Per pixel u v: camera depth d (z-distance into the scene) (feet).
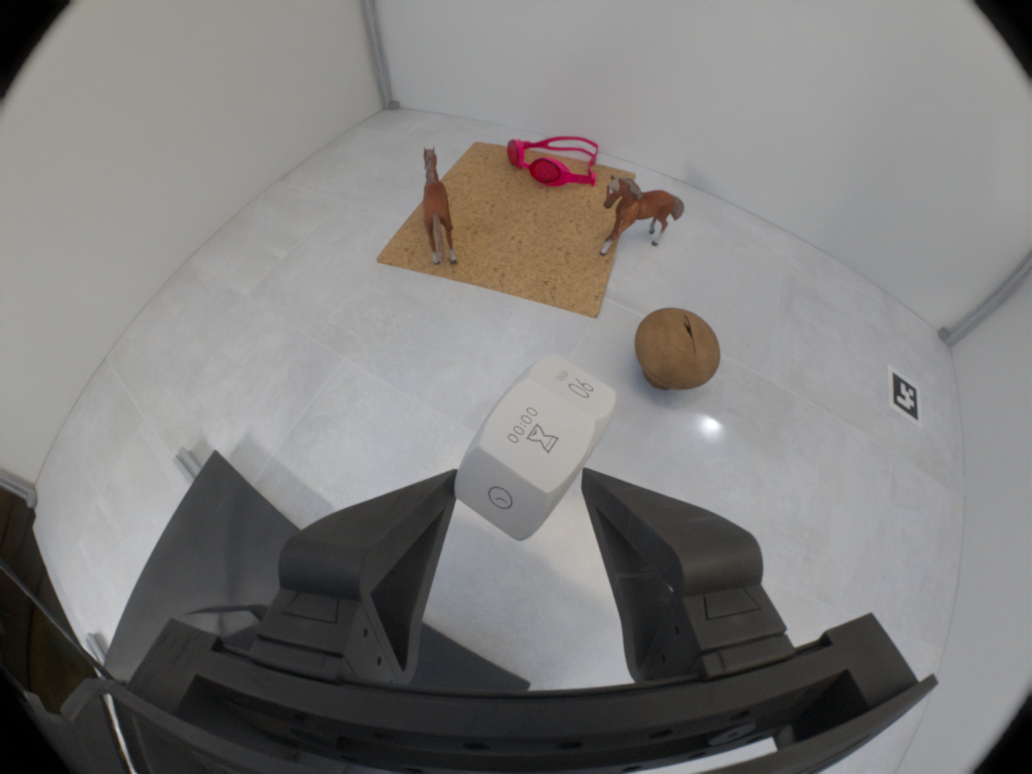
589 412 0.370
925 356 1.402
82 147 0.734
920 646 0.769
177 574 0.840
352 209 1.721
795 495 1.095
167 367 1.284
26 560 2.292
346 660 0.175
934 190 1.018
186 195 1.413
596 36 1.413
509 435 0.362
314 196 1.795
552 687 0.850
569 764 0.171
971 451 1.081
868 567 0.956
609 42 1.414
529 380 0.378
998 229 0.834
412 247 1.560
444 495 0.402
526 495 0.356
